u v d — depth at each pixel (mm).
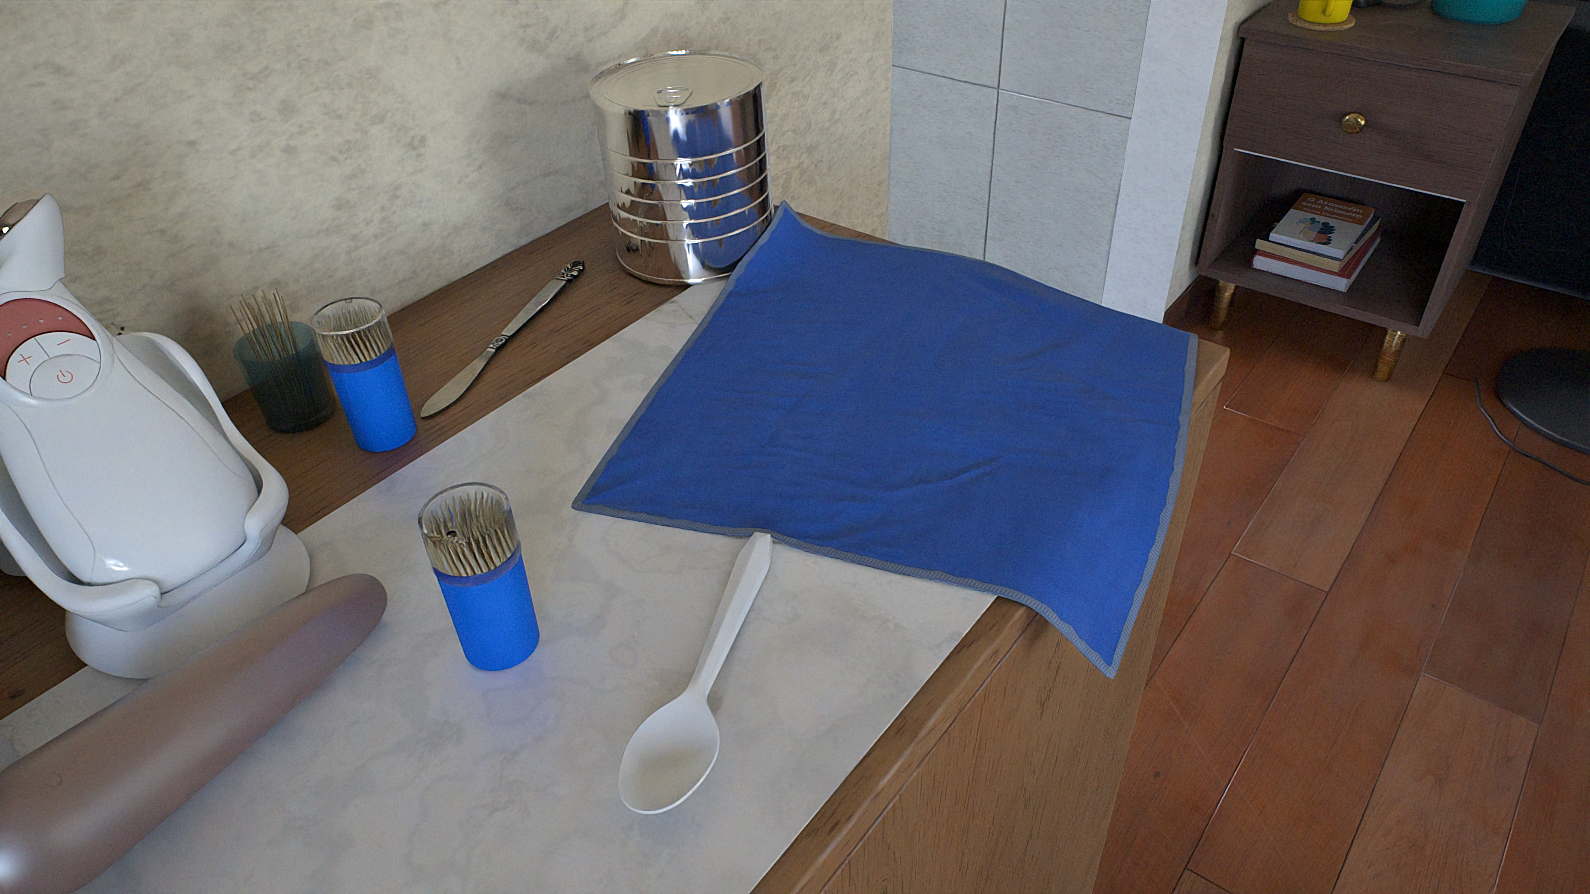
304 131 572
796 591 460
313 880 363
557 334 630
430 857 368
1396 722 1384
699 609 454
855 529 487
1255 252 2065
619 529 494
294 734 410
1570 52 1831
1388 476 1758
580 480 522
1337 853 1246
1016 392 566
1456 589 1560
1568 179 1925
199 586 436
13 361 406
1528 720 1381
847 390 572
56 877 337
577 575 472
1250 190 2079
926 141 2202
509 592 410
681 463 528
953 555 472
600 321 640
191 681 381
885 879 432
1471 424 1856
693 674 415
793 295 650
